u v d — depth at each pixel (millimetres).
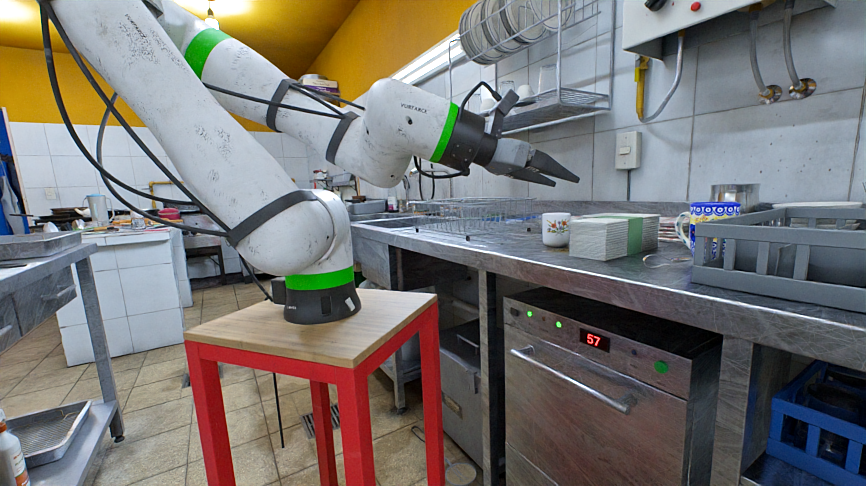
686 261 756
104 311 2398
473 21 1491
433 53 2044
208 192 478
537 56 1519
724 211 685
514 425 1013
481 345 1063
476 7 1489
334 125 656
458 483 1291
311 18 3270
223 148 479
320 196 624
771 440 574
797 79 830
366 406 573
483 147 610
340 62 3572
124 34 454
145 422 1725
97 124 4000
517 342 960
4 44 3543
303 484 1317
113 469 1433
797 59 869
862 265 508
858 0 780
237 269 4882
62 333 2303
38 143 3779
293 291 694
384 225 2131
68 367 2335
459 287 2240
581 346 785
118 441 1590
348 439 565
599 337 740
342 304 708
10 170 5347
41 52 3719
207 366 687
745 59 950
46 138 3806
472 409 1315
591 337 757
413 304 776
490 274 1011
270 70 649
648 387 667
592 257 816
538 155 589
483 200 1918
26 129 3723
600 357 747
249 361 623
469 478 1311
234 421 1703
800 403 616
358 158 666
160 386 2051
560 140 1473
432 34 2165
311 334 635
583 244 831
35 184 3802
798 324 444
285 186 515
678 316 561
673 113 1110
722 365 542
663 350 637
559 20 1095
